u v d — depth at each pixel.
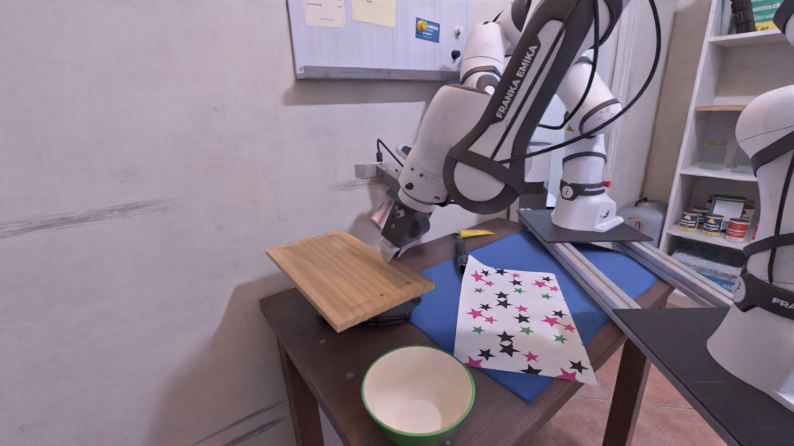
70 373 0.620
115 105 0.574
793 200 0.402
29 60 0.503
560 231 0.995
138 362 0.685
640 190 2.251
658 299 0.724
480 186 0.387
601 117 0.842
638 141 2.033
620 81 1.697
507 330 0.639
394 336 0.639
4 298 0.544
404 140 0.965
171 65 0.608
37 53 0.506
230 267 0.753
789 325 0.408
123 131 0.589
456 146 0.406
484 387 0.515
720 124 1.891
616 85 1.711
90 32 0.535
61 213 0.564
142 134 0.606
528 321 0.662
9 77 0.494
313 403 0.854
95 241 0.600
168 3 0.585
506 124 0.372
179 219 0.672
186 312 0.719
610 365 1.535
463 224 1.210
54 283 0.578
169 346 0.714
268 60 0.703
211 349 0.769
